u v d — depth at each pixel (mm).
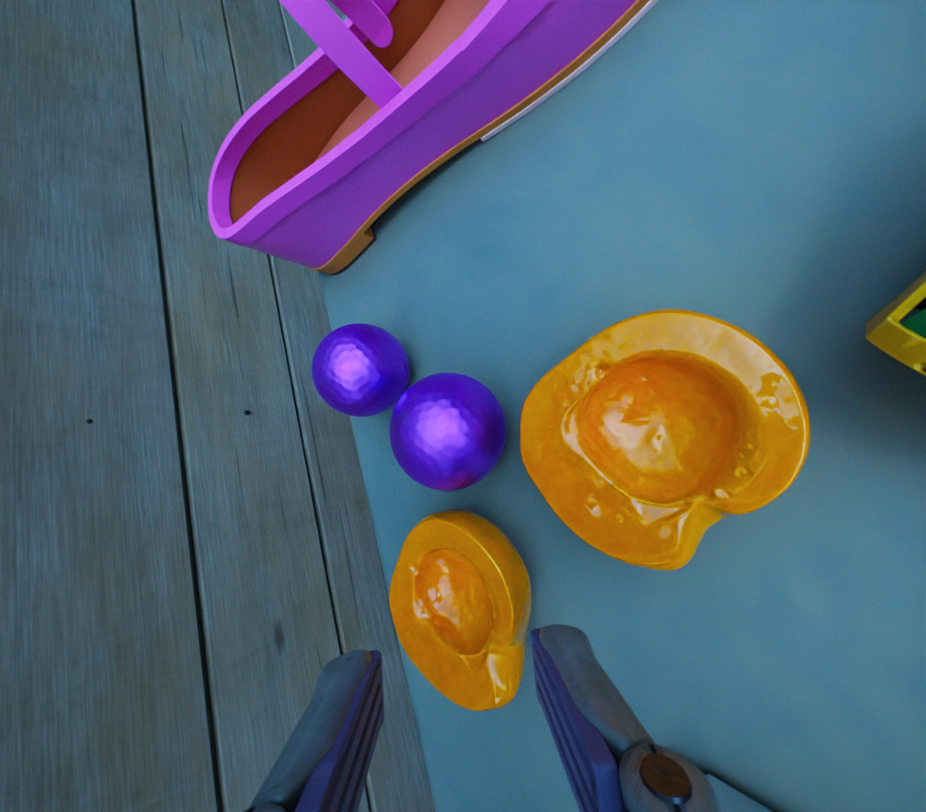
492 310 134
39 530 245
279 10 699
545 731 122
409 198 163
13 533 236
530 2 94
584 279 113
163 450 314
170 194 400
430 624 121
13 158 303
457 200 145
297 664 337
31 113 324
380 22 131
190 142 443
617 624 107
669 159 98
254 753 292
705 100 93
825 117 79
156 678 263
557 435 91
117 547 271
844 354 77
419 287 159
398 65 148
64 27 373
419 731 161
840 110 78
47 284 292
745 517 88
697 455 79
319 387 136
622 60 105
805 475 81
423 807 382
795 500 82
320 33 101
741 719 89
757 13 86
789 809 83
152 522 292
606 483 83
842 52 77
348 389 131
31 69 336
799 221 82
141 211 369
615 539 82
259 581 337
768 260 85
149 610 273
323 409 458
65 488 261
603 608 109
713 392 75
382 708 76
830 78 78
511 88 116
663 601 99
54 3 373
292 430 416
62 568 247
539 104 122
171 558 293
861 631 76
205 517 321
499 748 133
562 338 117
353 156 131
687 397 81
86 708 234
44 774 214
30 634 228
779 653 84
